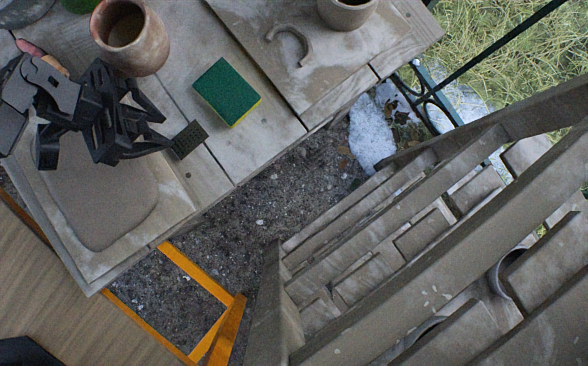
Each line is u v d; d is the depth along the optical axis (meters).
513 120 0.608
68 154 0.669
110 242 0.671
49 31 0.693
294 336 0.436
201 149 0.695
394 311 0.313
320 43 0.692
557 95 0.487
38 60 0.479
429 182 0.639
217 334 1.053
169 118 0.695
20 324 0.727
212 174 0.695
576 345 0.288
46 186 0.671
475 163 0.642
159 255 1.540
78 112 0.550
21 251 0.730
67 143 0.670
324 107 0.702
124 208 0.670
